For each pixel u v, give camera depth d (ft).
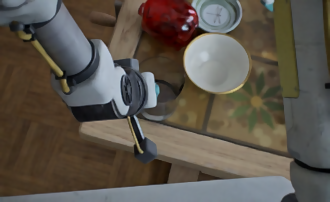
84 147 5.316
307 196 1.250
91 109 2.024
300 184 1.280
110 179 5.198
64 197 1.765
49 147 5.303
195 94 3.206
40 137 5.341
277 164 3.049
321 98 1.212
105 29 5.854
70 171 5.215
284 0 1.278
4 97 5.496
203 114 3.157
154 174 5.234
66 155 5.277
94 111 2.029
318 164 1.221
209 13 3.401
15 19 1.545
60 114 5.445
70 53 1.759
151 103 2.415
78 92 1.911
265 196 1.790
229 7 3.417
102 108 2.016
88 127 3.096
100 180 5.191
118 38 3.334
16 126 5.377
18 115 5.424
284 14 1.292
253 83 3.249
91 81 1.865
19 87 5.546
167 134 3.097
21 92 5.524
